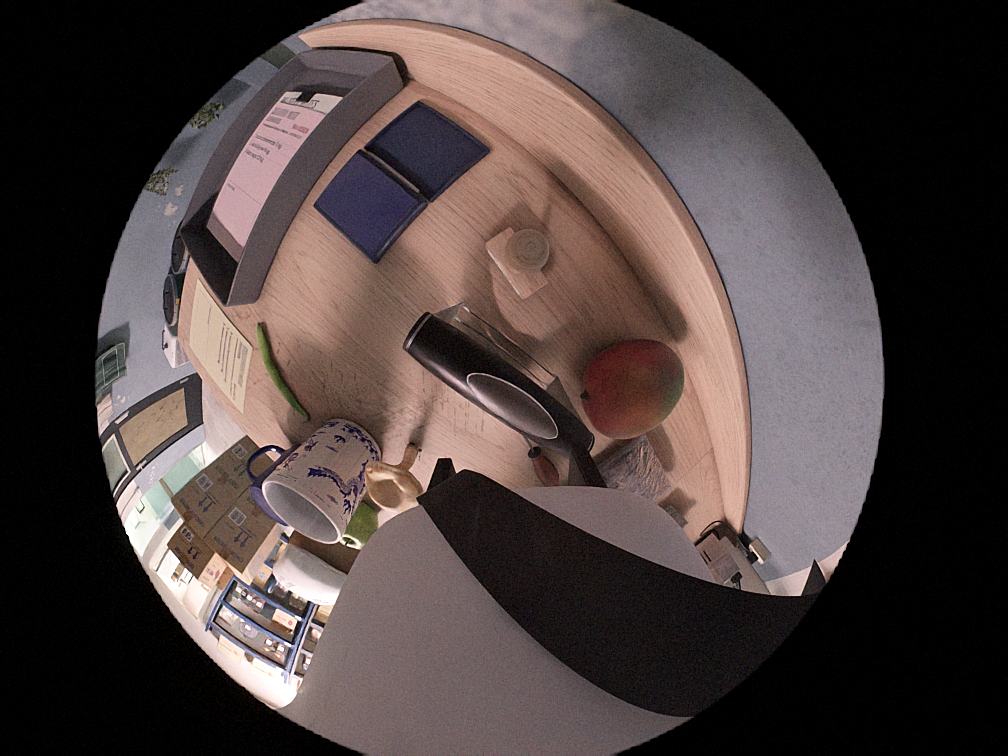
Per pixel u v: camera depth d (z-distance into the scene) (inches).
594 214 6.69
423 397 9.38
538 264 5.07
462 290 7.88
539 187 6.51
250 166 4.08
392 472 6.96
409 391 9.26
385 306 7.95
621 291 7.96
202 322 7.10
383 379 9.03
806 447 3.20
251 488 6.64
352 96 3.25
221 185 4.17
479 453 10.55
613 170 4.23
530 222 7.02
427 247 7.25
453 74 3.38
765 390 5.07
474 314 7.49
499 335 8.54
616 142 3.30
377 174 5.63
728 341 5.23
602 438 10.55
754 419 6.55
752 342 4.75
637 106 2.27
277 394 9.12
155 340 16.78
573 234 7.18
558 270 7.68
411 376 9.02
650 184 3.71
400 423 9.83
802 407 3.19
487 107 4.59
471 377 4.04
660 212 4.23
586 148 4.15
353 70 3.07
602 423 7.14
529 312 8.24
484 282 7.80
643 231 5.42
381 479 7.19
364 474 8.51
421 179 6.19
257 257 5.69
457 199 6.64
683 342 8.03
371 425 9.85
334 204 5.88
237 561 16.13
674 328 7.98
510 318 8.31
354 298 7.75
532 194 6.62
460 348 3.96
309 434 10.03
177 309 17.50
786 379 3.71
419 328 3.81
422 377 9.05
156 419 21.49
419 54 2.52
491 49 2.01
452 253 7.37
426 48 2.19
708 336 6.14
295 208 5.79
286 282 7.20
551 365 9.04
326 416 9.63
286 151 4.33
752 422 6.81
